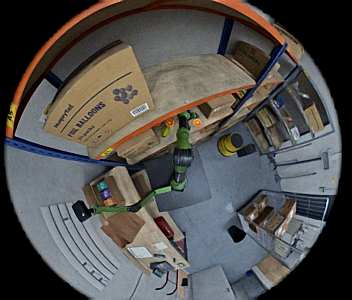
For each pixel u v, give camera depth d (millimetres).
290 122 755
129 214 735
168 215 1380
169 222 1354
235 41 318
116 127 353
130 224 613
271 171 1541
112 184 784
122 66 149
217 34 274
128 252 689
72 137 225
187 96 386
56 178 444
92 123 250
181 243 1423
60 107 115
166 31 239
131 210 363
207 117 800
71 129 199
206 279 764
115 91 206
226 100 662
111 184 772
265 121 1178
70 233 280
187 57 462
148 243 727
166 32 246
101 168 1297
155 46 329
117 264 417
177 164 349
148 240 736
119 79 179
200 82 401
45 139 305
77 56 131
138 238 743
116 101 240
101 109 229
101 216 776
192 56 464
